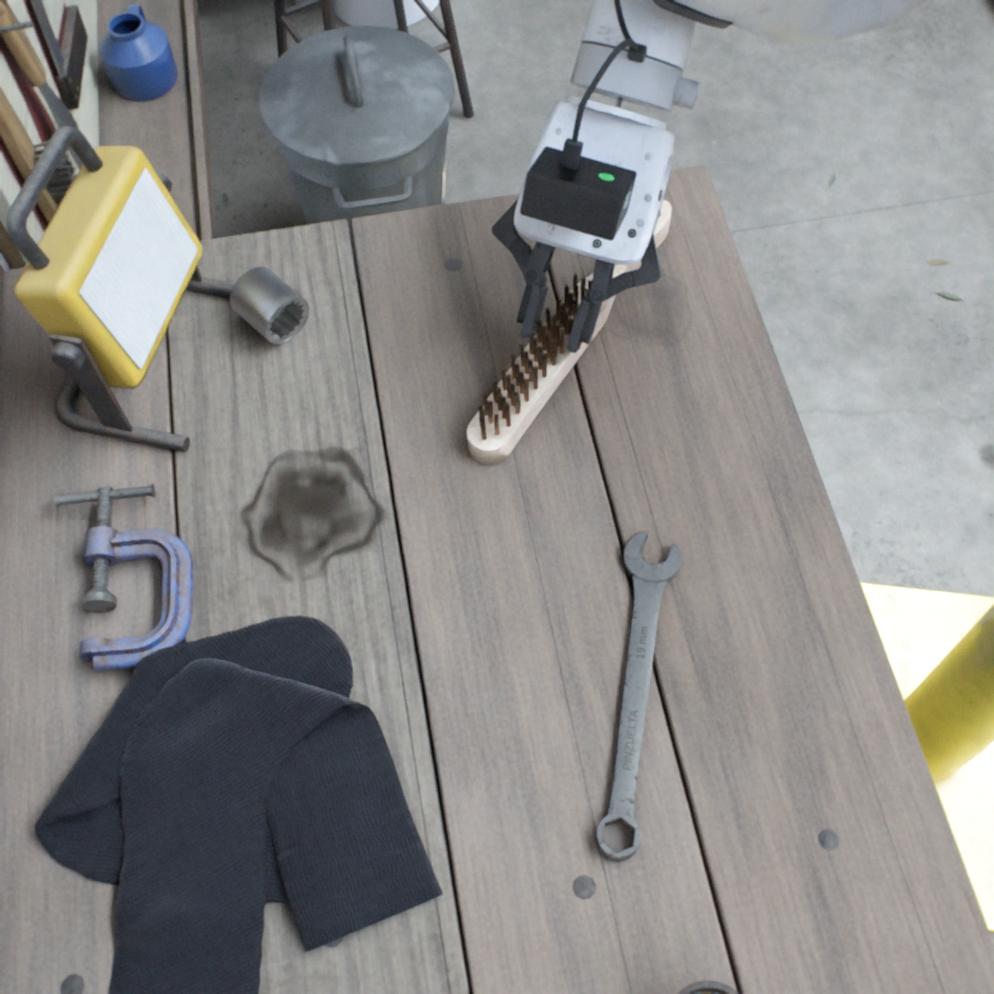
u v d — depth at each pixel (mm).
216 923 693
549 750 751
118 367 799
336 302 934
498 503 841
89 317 759
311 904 693
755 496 839
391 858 711
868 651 779
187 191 1347
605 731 757
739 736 753
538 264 835
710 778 740
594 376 894
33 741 761
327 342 915
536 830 726
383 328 921
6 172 1006
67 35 1282
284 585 812
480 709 766
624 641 787
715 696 766
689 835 723
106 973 691
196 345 916
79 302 748
